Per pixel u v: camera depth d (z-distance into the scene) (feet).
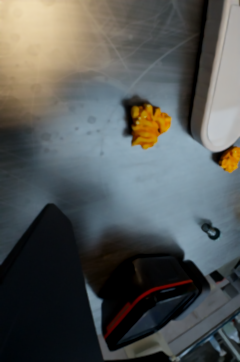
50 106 0.318
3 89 0.266
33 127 0.323
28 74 0.273
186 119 0.491
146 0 0.287
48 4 0.231
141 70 0.359
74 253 0.254
